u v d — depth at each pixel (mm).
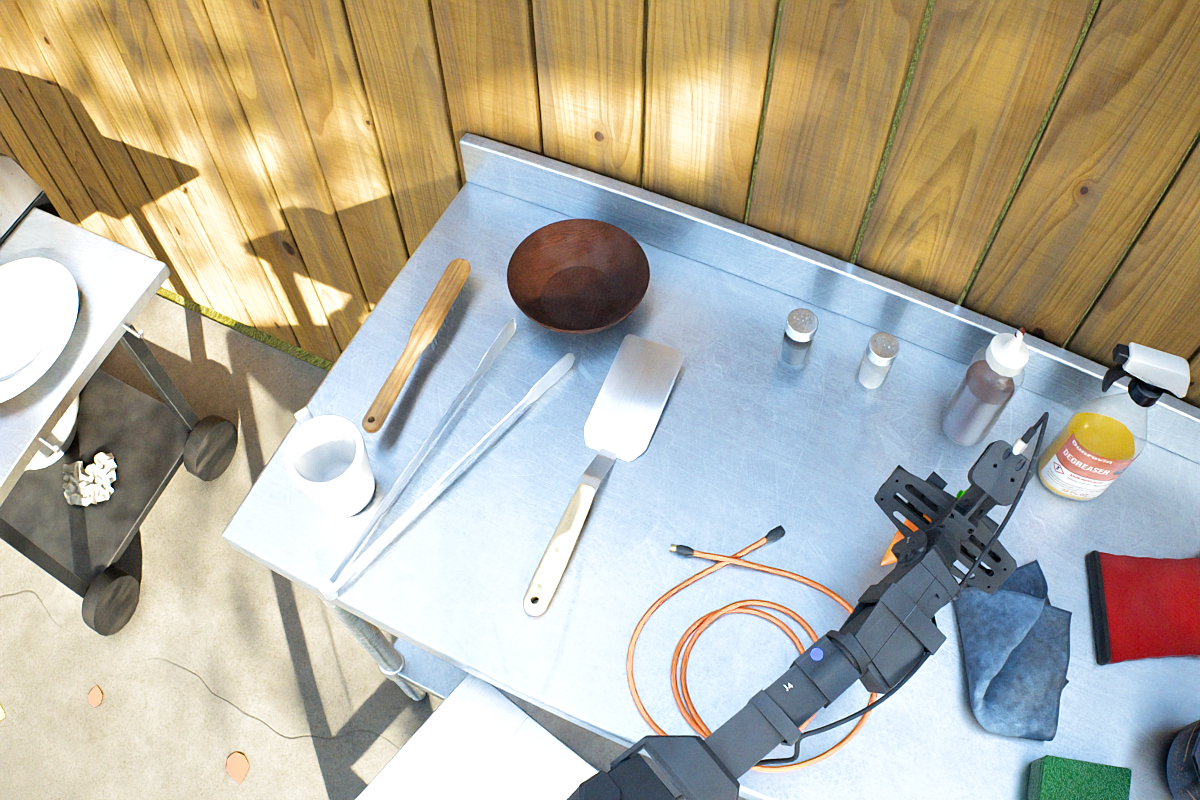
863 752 910
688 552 1011
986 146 899
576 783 1013
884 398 1119
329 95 1311
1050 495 1053
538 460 1077
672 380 1107
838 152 1002
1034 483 1061
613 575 1008
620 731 924
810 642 970
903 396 1121
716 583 1004
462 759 1025
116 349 2238
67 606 1890
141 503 1886
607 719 930
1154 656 936
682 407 1112
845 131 972
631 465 1074
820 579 1005
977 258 1033
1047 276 1001
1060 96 808
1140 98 760
